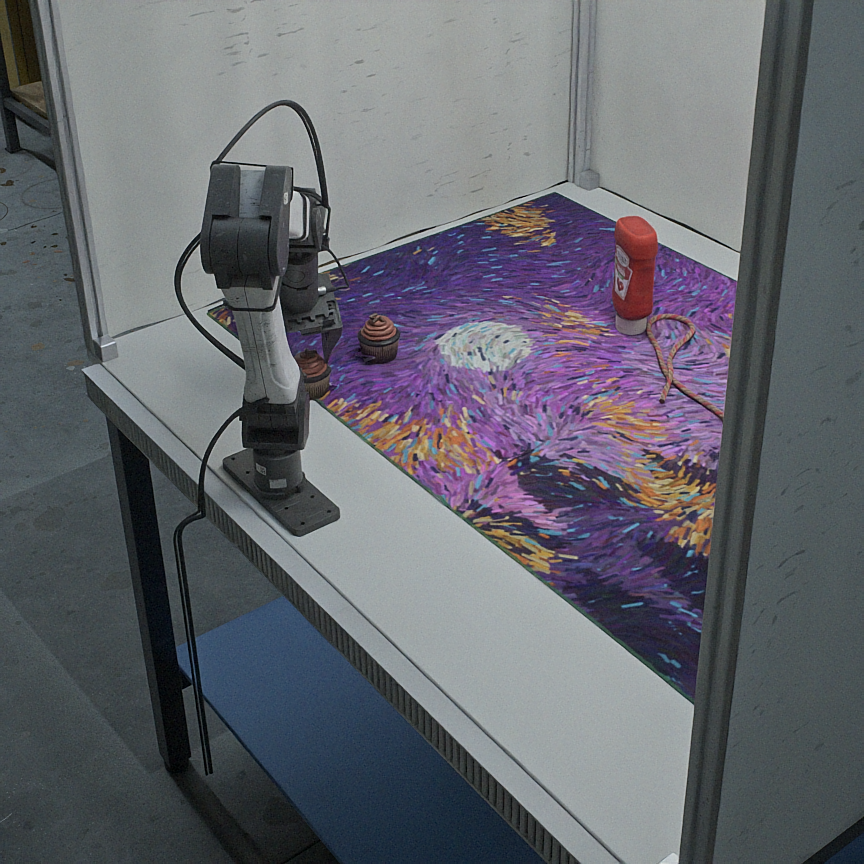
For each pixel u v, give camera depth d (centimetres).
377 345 206.5
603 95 254.0
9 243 451.0
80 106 199.3
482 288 228.7
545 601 162.0
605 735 143.9
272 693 239.1
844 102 88.0
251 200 160.7
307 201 176.8
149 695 273.8
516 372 205.7
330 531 174.2
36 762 259.5
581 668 152.4
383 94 231.0
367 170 235.0
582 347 211.5
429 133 240.8
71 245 205.5
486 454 187.7
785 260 90.0
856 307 97.6
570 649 155.0
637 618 159.0
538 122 254.6
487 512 176.7
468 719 146.7
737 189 234.1
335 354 211.5
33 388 373.7
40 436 353.6
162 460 193.3
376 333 206.5
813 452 102.7
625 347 211.2
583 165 262.7
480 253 239.7
